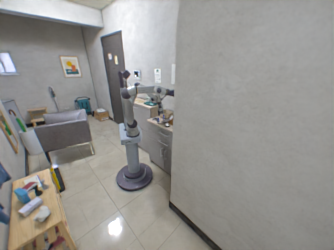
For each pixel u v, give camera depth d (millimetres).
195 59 838
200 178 1111
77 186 1882
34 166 2238
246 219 908
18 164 1812
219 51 725
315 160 577
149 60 2152
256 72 636
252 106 688
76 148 2729
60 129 2109
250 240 934
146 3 1863
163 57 1924
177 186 1386
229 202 969
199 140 1002
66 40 3595
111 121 4041
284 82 576
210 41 744
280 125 628
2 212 738
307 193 630
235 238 1027
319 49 484
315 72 506
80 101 4007
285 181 680
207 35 746
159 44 1908
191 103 957
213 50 746
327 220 606
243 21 615
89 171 2148
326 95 503
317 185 596
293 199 677
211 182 1037
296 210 682
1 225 934
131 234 1357
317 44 484
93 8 2646
